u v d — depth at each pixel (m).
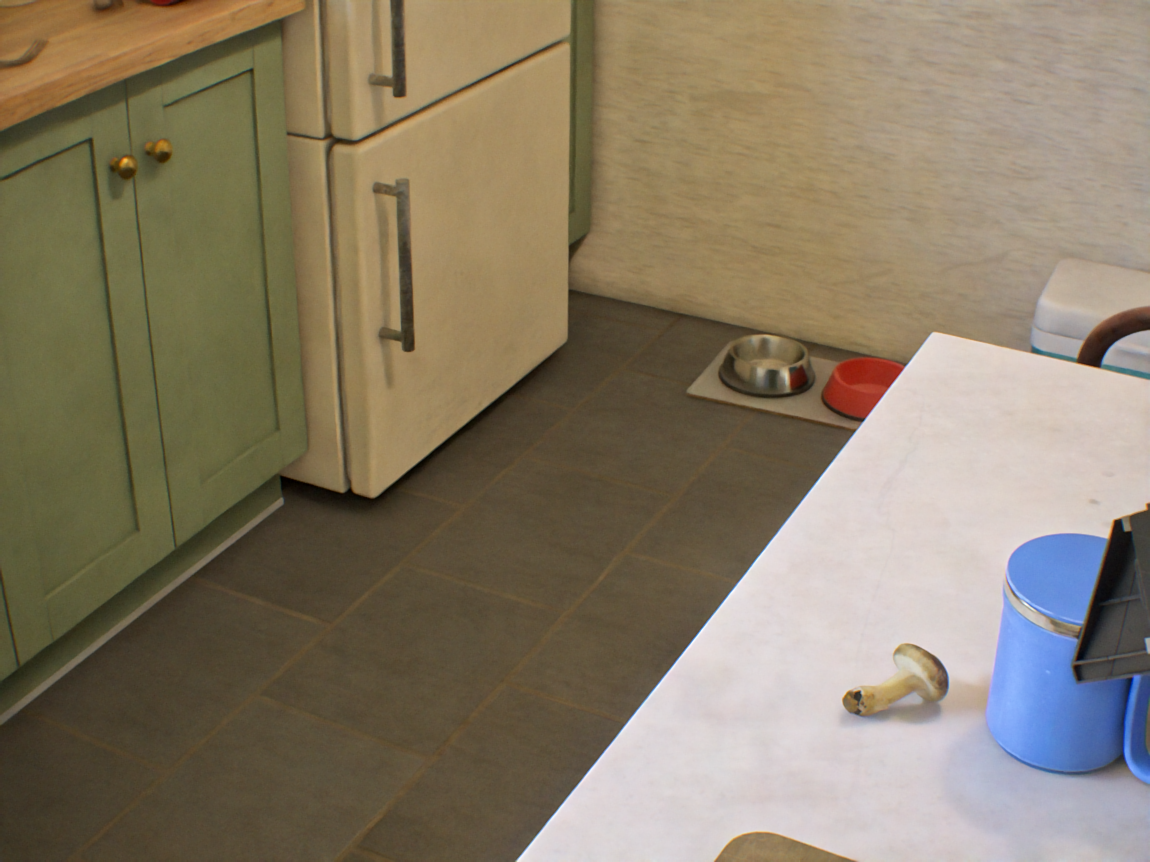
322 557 2.705
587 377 3.288
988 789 0.847
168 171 2.283
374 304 2.639
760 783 0.852
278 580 2.644
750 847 0.783
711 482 2.936
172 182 2.297
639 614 2.578
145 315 2.302
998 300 3.213
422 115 2.642
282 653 2.472
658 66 3.332
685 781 0.853
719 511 2.850
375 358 2.681
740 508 2.860
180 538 2.497
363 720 2.336
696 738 0.884
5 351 2.071
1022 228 3.126
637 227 3.519
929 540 1.061
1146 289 2.877
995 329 3.243
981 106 3.058
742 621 0.980
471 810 2.174
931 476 1.133
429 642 2.505
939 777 0.856
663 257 3.521
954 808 0.834
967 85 3.053
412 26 2.541
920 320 3.310
